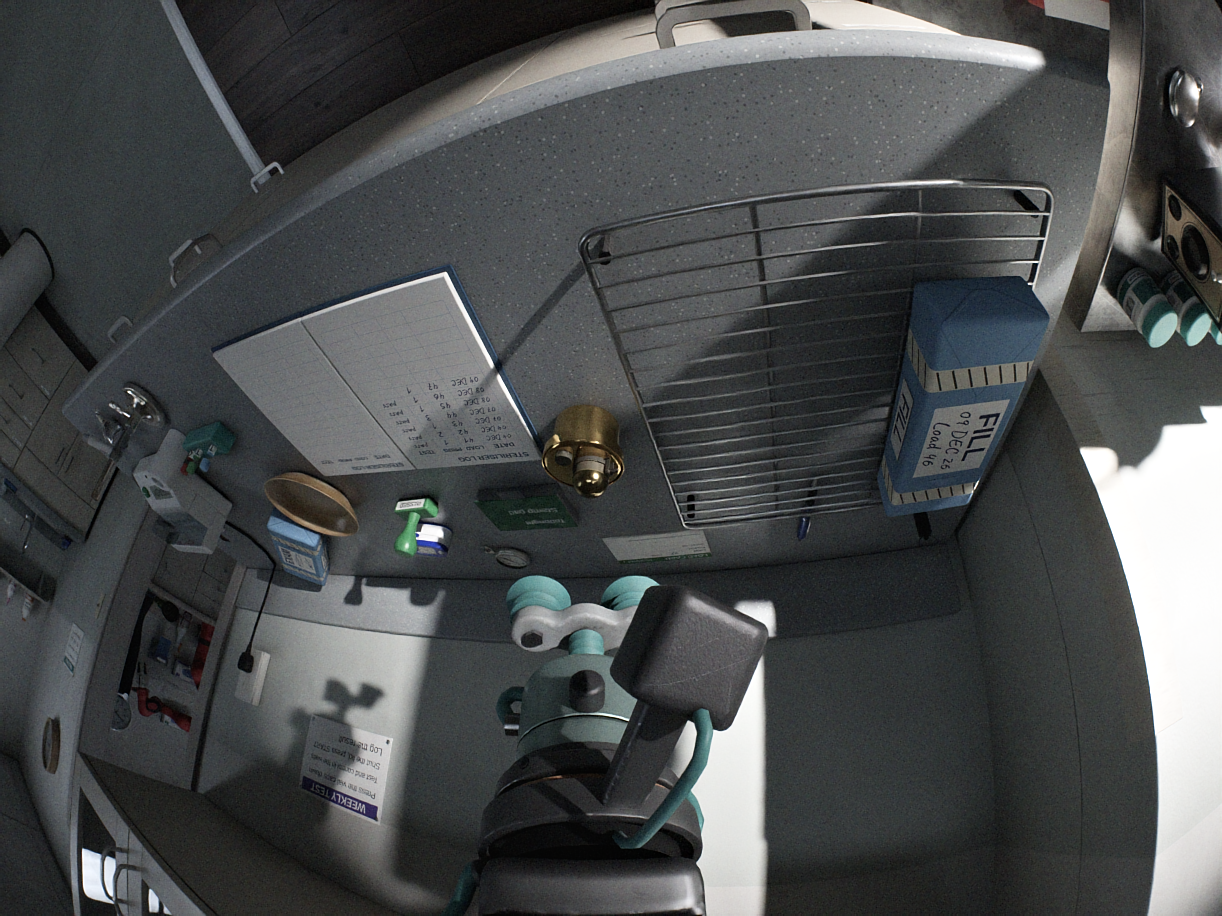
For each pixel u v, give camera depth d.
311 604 0.829
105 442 0.544
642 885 0.099
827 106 0.205
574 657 0.170
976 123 0.187
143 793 0.424
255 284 0.318
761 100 0.209
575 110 0.224
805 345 0.307
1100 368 0.318
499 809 0.112
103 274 1.233
